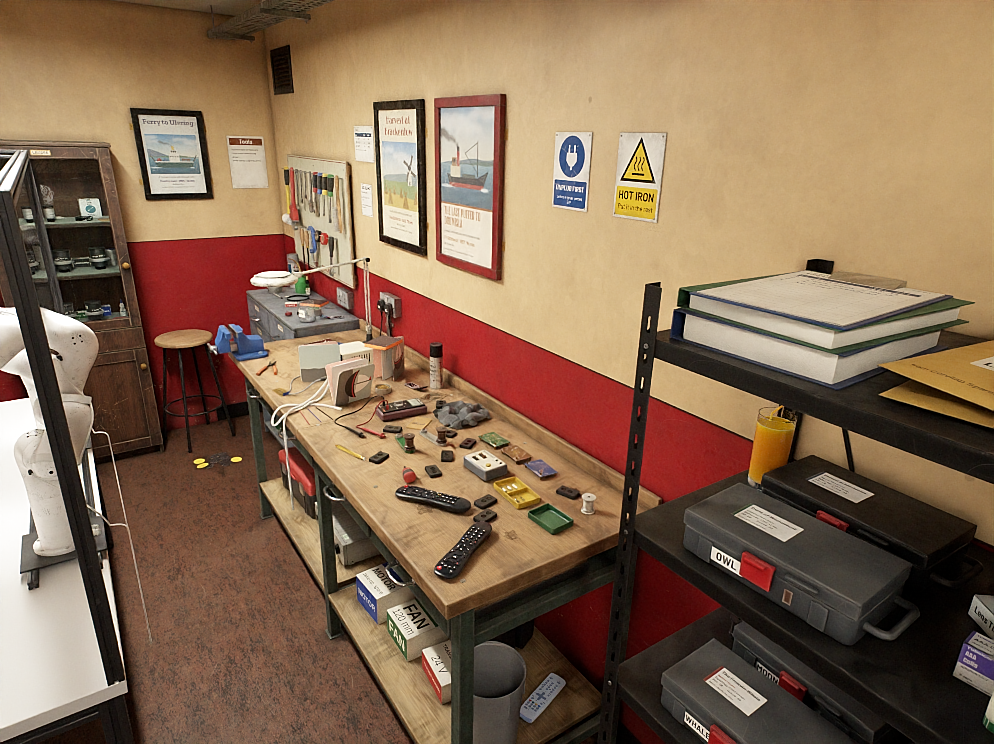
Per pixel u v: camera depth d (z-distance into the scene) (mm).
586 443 1890
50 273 2511
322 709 2134
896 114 1061
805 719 1060
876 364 860
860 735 1065
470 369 2391
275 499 2959
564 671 2045
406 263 2684
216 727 2066
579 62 1638
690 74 1372
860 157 1118
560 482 1824
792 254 1251
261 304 3498
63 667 1326
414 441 2047
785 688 1163
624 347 1684
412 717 1873
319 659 2333
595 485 1812
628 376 1691
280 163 3878
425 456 1953
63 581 1572
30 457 1502
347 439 2051
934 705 767
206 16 3518
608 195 1635
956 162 1004
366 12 2576
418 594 1583
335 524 2589
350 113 2885
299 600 2622
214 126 3695
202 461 3694
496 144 1963
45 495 1580
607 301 1707
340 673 2275
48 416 1079
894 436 708
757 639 1224
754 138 1275
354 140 2894
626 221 1599
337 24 2828
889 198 1091
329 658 2338
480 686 1871
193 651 2360
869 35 1075
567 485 1809
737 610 937
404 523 1615
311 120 3309
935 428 689
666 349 960
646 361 1022
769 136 1248
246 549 2933
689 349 929
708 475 1525
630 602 1778
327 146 3190
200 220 3801
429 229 2463
